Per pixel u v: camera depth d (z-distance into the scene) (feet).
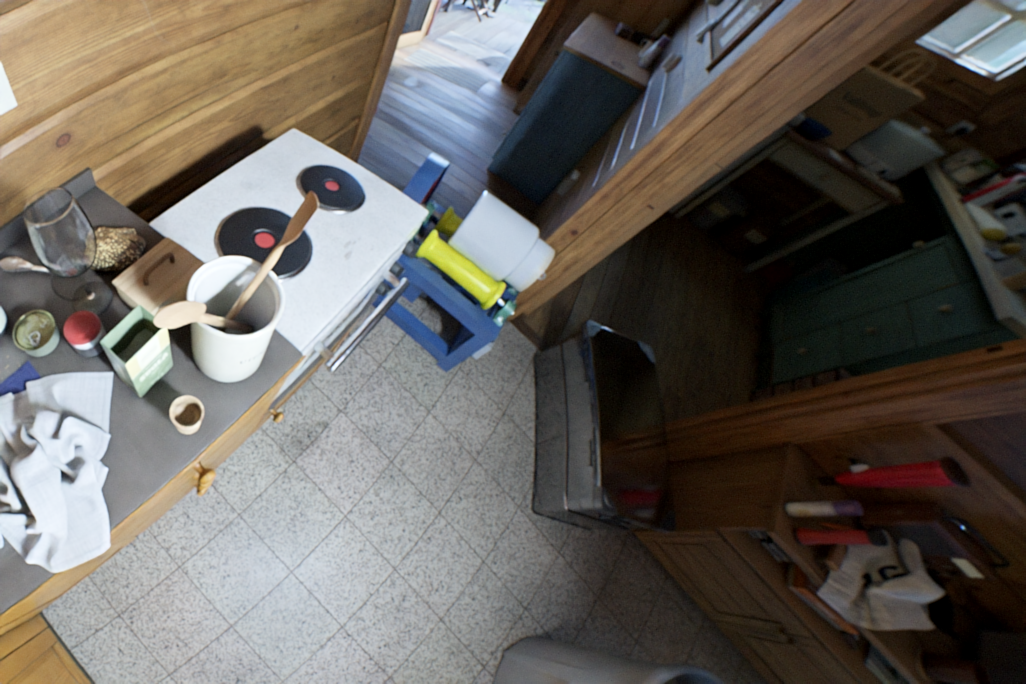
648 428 2.646
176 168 3.165
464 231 3.334
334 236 2.222
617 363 3.017
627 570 2.883
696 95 1.401
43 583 1.694
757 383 3.050
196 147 3.111
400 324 4.787
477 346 3.791
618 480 2.566
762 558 1.658
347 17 2.834
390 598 3.634
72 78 1.941
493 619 3.204
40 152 2.210
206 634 3.881
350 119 4.523
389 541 3.904
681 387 3.484
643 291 4.226
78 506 1.802
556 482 3.296
